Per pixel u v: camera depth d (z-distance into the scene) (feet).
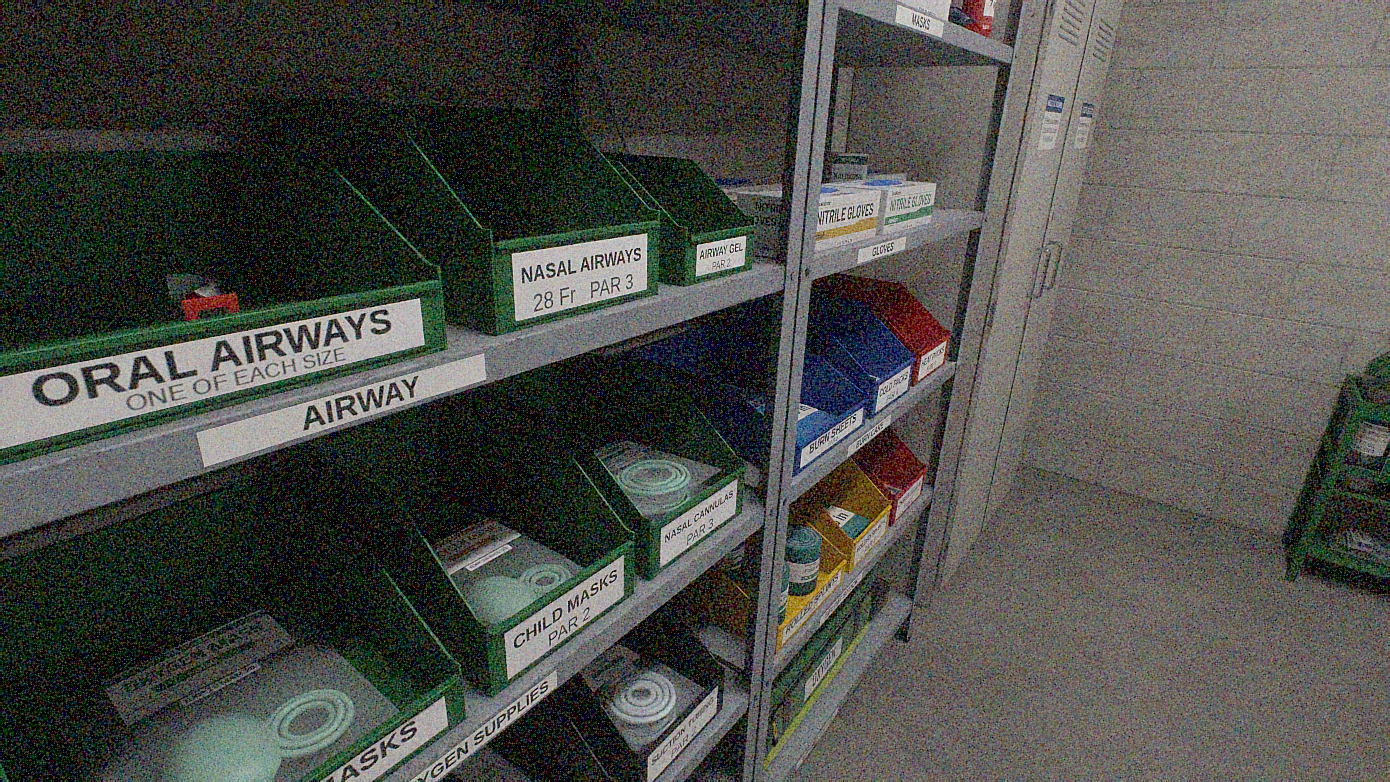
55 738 2.016
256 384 1.415
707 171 4.799
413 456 3.211
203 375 1.334
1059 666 6.420
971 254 5.439
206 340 1.323
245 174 2.165
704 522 3.065
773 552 3.612
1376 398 7.058
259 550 2.738
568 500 2.823
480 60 3.218
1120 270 8.916
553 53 3.516
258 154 2.586
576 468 2.737
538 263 1.940
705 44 4.332
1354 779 5.387
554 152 2.508
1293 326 8.038
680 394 3.362
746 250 2.802
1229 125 7.903
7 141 2.054
